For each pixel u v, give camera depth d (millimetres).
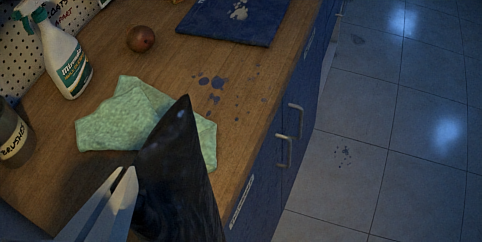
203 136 619
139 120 650
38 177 622
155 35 839
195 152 318
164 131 276
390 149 1570
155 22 874
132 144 632
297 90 909
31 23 741
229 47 779
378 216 1381
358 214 1401
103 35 873
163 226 266
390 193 1436
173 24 858
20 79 759
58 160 642
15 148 610
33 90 781
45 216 567
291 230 1400
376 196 1438
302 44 785
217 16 824
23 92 779
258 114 657
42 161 645
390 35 2049
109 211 182
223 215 547
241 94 691
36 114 728
